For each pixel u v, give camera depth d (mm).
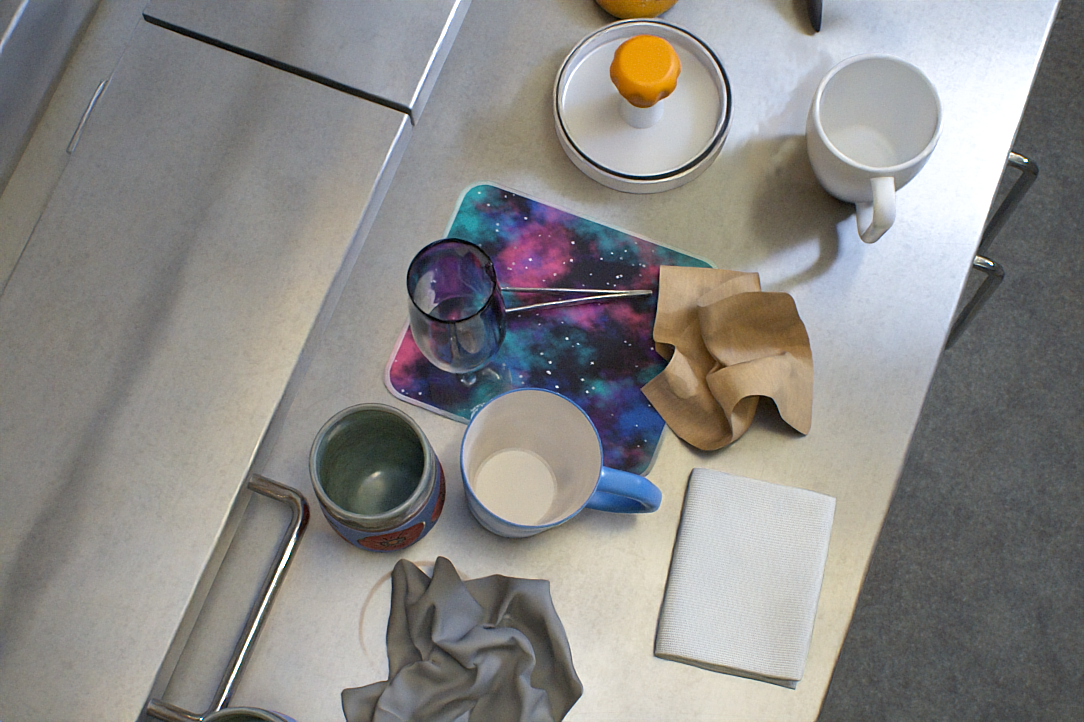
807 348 1159
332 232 1145
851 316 1175
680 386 1126
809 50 1233
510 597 1097
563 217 1196
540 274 1184
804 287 1181
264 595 1083
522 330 1172
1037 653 1901
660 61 1142
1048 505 1949
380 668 1110
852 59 1124
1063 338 2005
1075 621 1911
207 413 1111
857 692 1891
